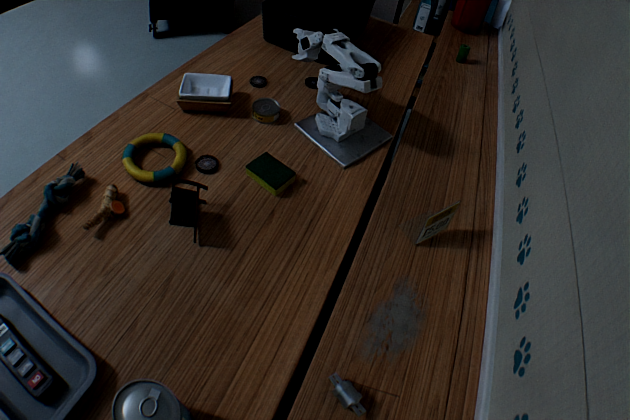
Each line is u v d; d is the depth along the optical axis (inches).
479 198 30.89
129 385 9.69
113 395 11.03
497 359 17.15
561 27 30.75
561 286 14.92
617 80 17.75
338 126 33.07
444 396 15.95
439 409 15.22
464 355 18.43
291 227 24.02
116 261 17.45
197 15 93.39
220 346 15.57
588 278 13.27
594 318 11.47
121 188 21.97
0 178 41.75
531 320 15.98
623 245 12.03
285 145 30.84
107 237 18.50
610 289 11.48
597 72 20.62
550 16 35.51
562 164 21.09
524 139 30.50
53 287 14.21
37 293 13.41
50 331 11.92
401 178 31.08
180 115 30.13
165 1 93.54
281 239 22.96
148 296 16.48
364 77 29.53
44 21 81.08
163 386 10.22
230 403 13.04
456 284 23.02
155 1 85.03
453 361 18.02
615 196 14.09
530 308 16.75
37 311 12.06
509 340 17.07
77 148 23.17
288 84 38.45
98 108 63.78
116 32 87.54
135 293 16.30
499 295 21.61
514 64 45.20
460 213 28.97
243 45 42.63
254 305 18.36
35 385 8.96
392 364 17.28
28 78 62.49
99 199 20.50
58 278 14.81
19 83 60.22
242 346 15.98
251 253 21.36
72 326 12.99
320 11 55.14
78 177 20.50
